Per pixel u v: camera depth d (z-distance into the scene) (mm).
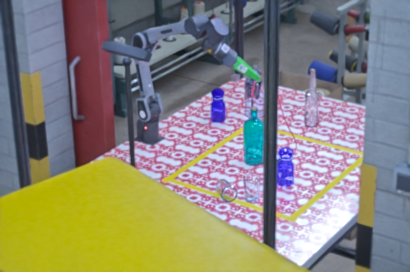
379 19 2616
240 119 3852
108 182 2498
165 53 6325
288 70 6834
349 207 3186
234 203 3223
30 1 3426
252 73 3326
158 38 3446
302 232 3045
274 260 2142
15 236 2269
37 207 2391
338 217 3127
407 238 2822
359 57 5490
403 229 2818
